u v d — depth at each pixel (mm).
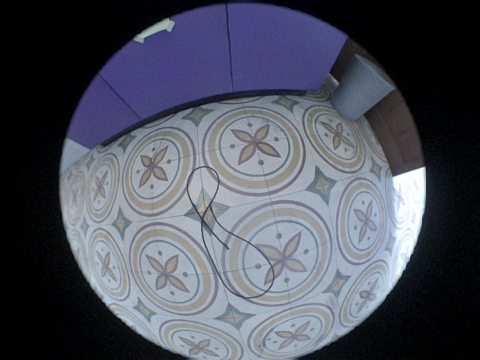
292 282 298
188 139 411
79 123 197
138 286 278
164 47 158
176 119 438
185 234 336
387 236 311
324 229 336
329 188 368
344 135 424
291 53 234
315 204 356
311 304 270
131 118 327
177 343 212
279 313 268
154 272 300
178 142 410
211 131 418
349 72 274
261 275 307
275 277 304
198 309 271
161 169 385
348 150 406
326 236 330
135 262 303
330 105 469
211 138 411
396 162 332
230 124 425
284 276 304
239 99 459
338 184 371
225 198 363
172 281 295
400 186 367
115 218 339
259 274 308
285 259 318
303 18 121
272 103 454
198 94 349
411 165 251
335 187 368
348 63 380
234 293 289
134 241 323
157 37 126
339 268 299
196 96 355
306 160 391
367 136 432
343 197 360
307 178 376
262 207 356
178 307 269
